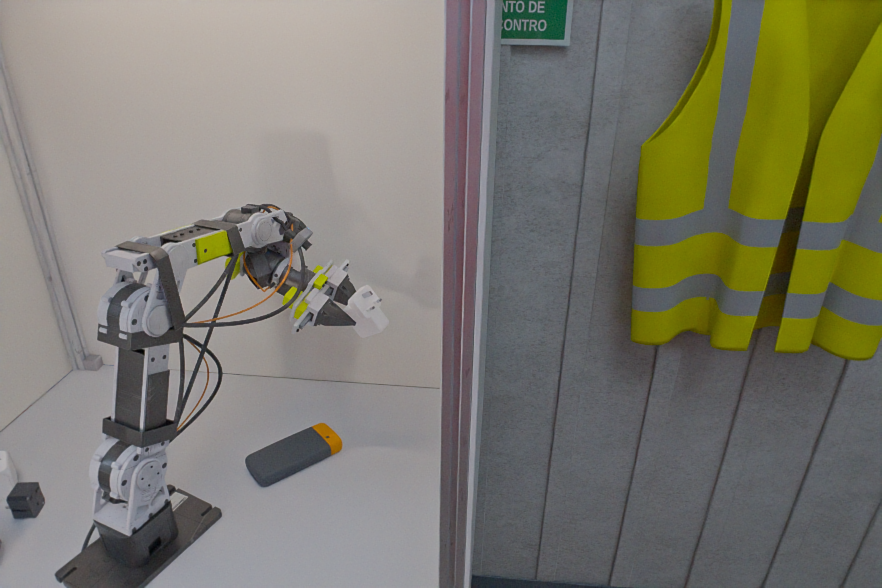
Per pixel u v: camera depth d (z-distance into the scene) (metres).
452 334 0.530
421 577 0.857
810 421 1.314
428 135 1.050
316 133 1.069
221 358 1.309
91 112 1.093
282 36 1.001
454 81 0.435
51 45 1.046
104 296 0.784
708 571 1.530
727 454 1.361
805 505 1.405
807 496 1.392
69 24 1.026
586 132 1.091
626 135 1.086
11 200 1.133
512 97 1.077
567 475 1.434
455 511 0.632
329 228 1.147
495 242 1.190
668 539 1.510
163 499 0.869
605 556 1.557
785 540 1.459
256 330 1.267
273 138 1.080
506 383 1.349
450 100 0.442
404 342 1.243
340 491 1.009
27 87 1.084
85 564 0.854
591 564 1.575
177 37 1.019
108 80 1.063
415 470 1.057
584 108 1.073
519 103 1.081
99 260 1.231
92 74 1.061
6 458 0.987
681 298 1.128
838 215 0.990
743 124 0.976
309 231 1.015
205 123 1.081
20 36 1.044
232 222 0.960
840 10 0.921
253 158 1.101
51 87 1.079
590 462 1.425
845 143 0.941
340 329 1.245
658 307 1.106
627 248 1.181
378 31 0.983
